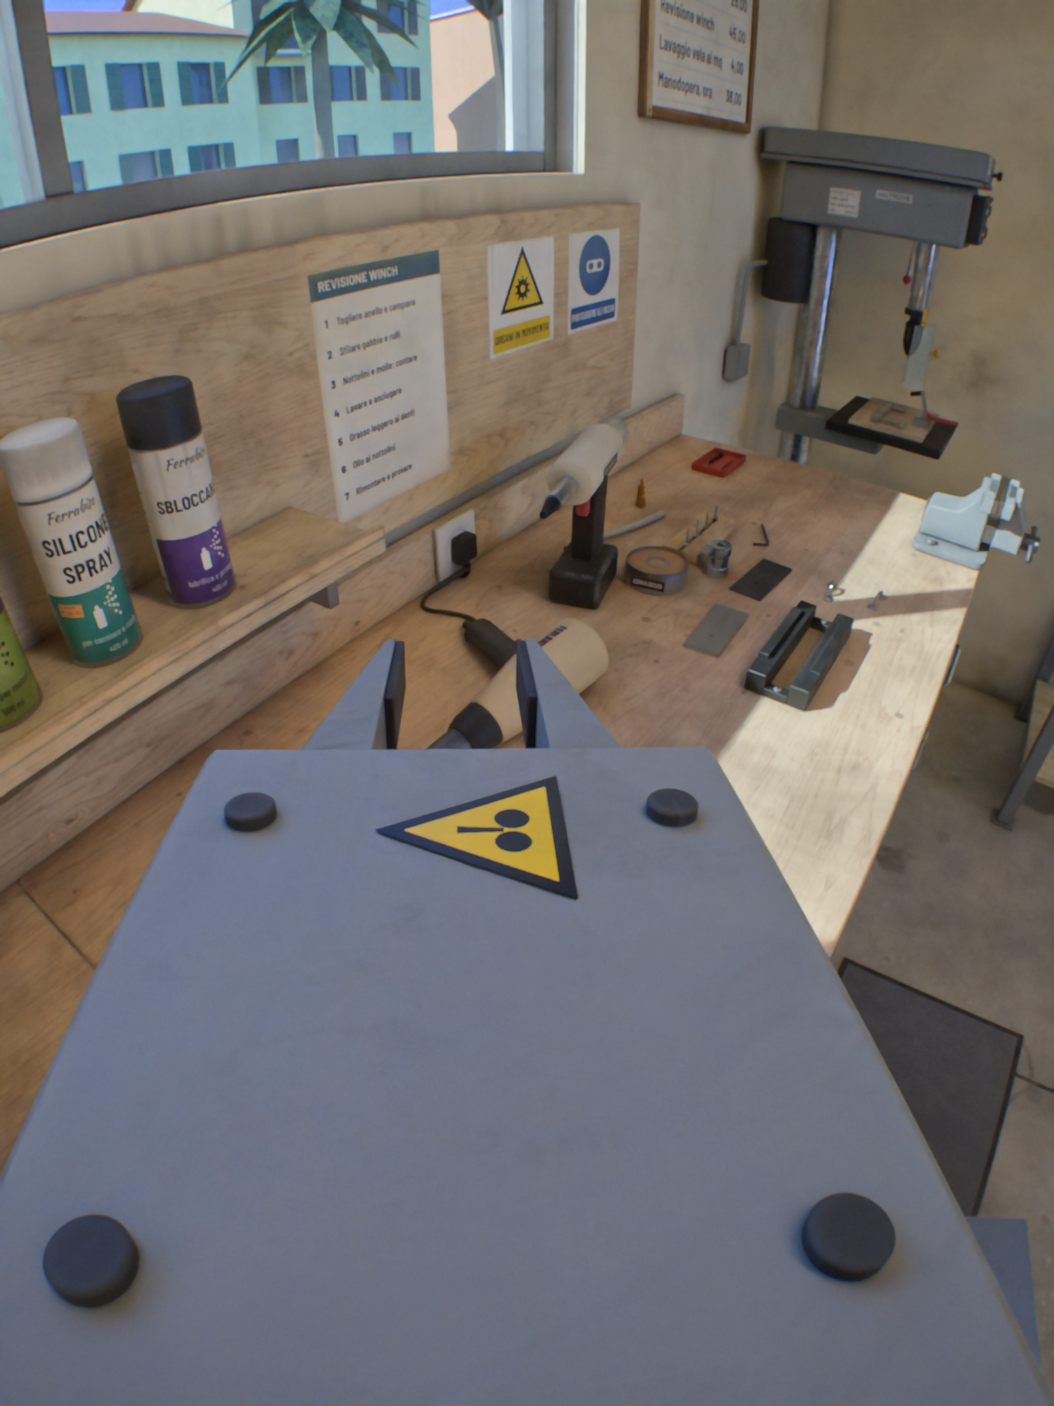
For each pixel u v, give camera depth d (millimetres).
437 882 77
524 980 65
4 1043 557
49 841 716
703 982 65
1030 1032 1439
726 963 67
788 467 1492
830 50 1578
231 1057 56
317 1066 56
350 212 751
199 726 843
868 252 1853
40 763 531
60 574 546
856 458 2221
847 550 1213
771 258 1630
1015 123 1439
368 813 88
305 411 798
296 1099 53
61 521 522
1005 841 1868
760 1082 55
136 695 589
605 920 73
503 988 64
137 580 706
